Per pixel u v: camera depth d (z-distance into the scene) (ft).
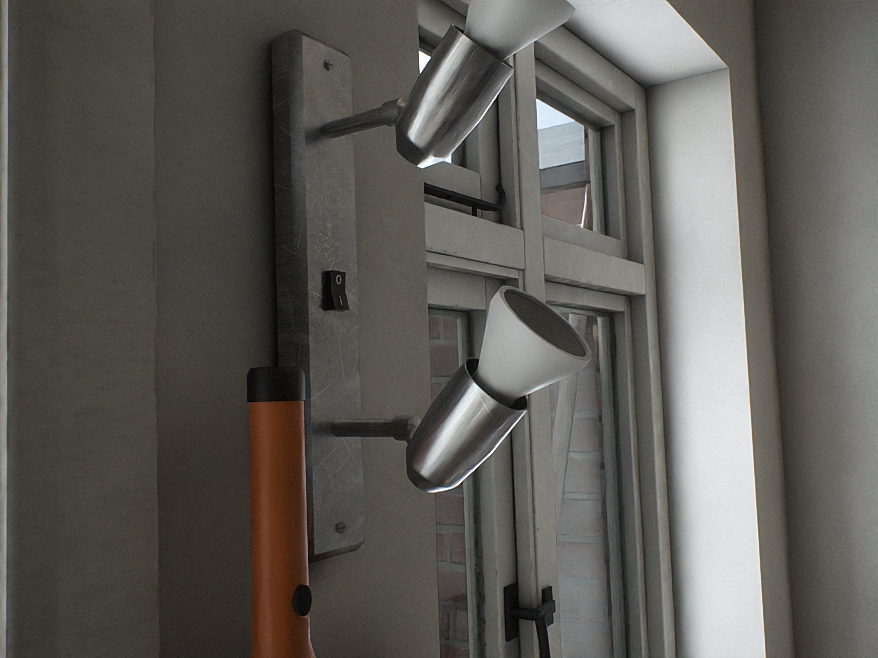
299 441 1.176
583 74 3.572
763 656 3.762
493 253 2.813
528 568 2.907
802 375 4.267
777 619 3.977
